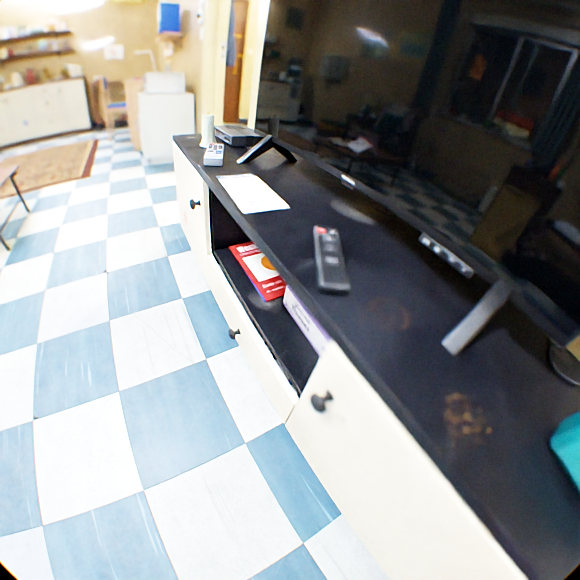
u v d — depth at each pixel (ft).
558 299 0.741
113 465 1.560
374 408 0.863
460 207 1.037
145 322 2.690
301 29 1.443
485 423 0.706
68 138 8.718
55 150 7.234
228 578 1.150
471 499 0.531
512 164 0.775
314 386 1.252
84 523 1.162
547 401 0.784
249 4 8.804
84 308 2.627
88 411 1.817
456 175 1.003
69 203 4.384
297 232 1.433
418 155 1.135
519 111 0.674
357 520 1.277
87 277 3.000
